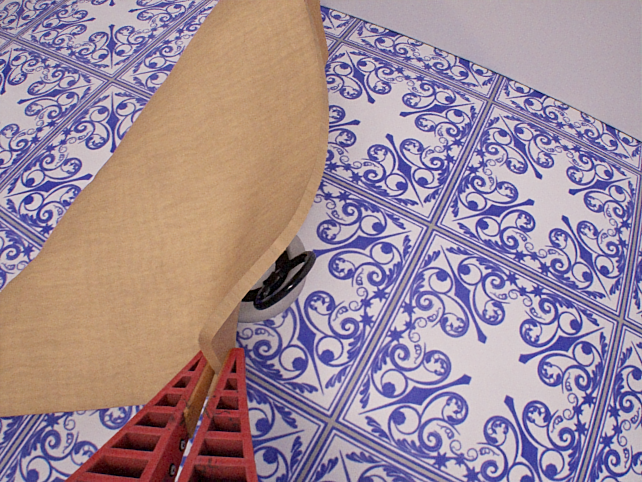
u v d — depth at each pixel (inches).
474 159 10.88
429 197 10.24
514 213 10.15
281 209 6.44
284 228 5.70
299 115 7.09
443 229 9.84
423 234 9.76
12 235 9.29
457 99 11.90
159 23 13.07
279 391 8.01
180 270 7.95
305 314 8.76
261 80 7.70
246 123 7.76
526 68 11.93
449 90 12.06
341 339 8.54
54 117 11.04
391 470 7.41
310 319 8.71
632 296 9.21
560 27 10.49
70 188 9.96
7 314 7.47
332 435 7.67
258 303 7.93
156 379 7.48
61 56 12.26
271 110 7.50
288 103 7.31
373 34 13.13
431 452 7.58
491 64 12.42
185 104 8.24
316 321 8.70
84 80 11.75
